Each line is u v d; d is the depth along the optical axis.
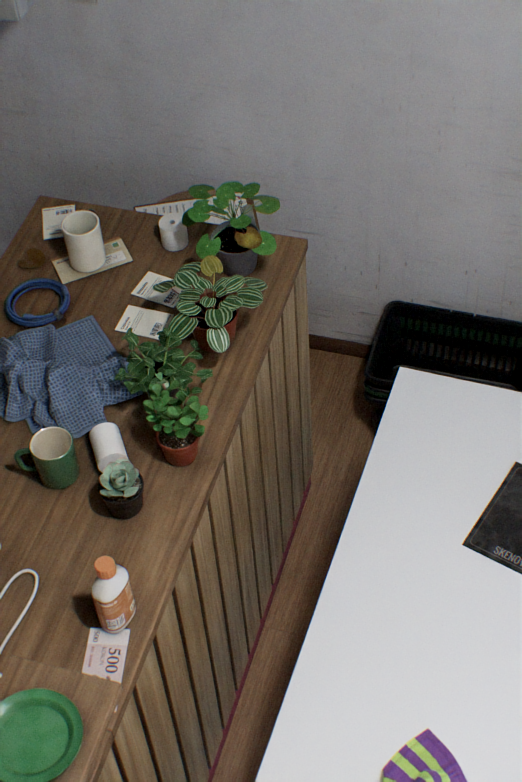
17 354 2.492
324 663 2.075
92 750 1.757
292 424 2.943
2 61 3.252
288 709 2.025
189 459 2.303
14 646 2.088
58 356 2.489
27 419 2.410
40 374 2.444
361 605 2.144
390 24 2.825
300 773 1.952
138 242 2.731
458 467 2.326
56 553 2.206
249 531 2.704
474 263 3.299
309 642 2.103
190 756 2.560
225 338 2.370
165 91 3.167
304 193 3.289
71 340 2.542
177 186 3.406
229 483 2.446
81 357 2.506
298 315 2.777
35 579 2.167
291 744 1.985
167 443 2.280
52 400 2.390
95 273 2.668
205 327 2.451
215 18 2.954
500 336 3.383
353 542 2.230
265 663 3.064
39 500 2.285
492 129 2.960
